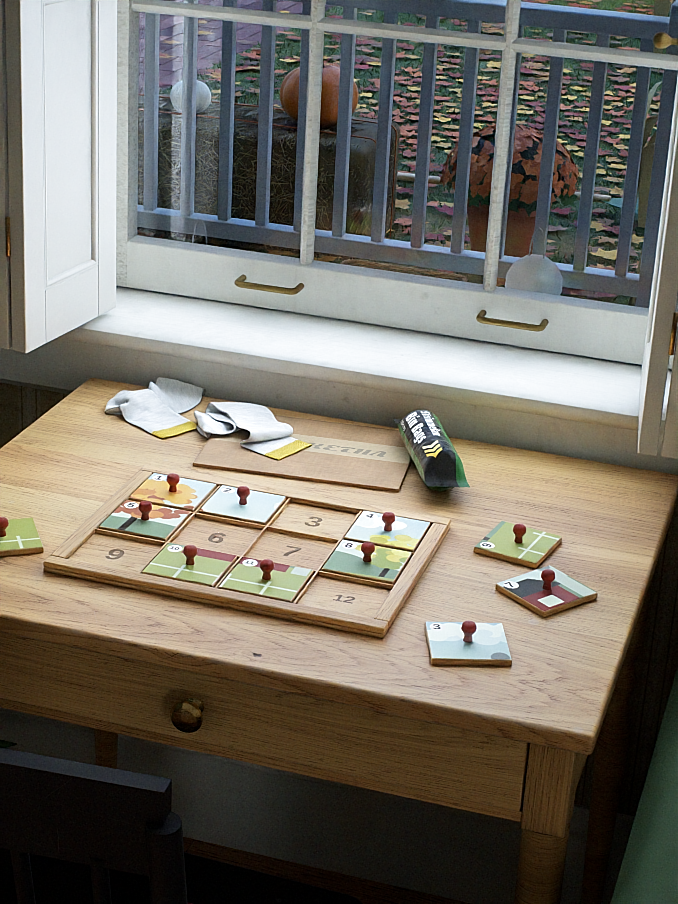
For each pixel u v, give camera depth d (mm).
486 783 1716
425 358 2327
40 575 1877
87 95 2252
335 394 2333
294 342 2357
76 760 2691
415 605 1859
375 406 2322
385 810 2554
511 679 1730
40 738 2696
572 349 2359
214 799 2639
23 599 1828
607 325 2332
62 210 2257
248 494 2028
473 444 2259
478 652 1761
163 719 1804
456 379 2262
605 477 2185
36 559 1910
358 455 2199
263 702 1760
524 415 2264
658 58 2197
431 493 2117
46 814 1303
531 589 1889
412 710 1689
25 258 2196
